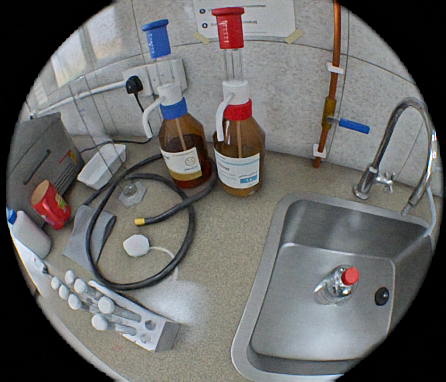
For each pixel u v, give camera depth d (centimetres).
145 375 20.1
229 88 28.4
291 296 46.1
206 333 26.5
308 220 46.5
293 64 33.6
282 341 37.9
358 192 40.4
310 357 32.9
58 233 41.5
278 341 38.1
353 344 31.7
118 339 24.8
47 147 40.1
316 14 22.3
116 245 38.7
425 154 30.7
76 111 67.2
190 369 21.8
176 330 26.4
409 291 29.6
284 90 39.2
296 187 44.6
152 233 40.3
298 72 34.6
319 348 34.2
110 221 42.7
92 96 57.6
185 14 29.9
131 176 50.9
